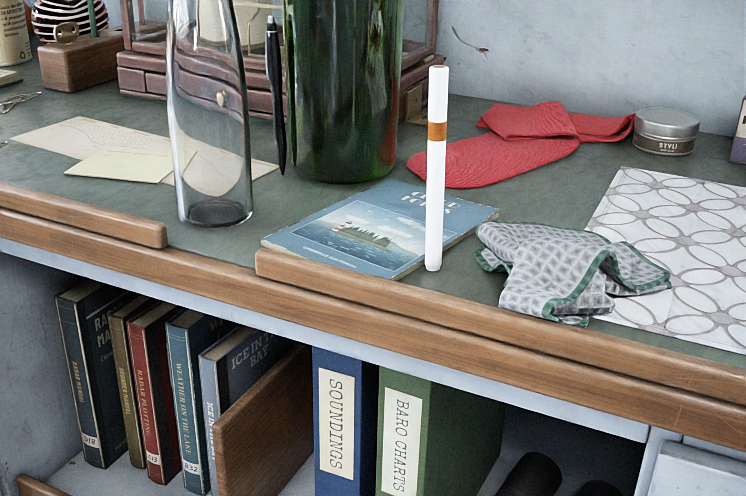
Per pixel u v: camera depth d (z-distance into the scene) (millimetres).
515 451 999
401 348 510
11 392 856
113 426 947
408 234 595
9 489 883
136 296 903
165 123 834
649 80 856
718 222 638
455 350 492
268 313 549
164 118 850
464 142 791
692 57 827
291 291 533
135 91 905
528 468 895
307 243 578
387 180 691
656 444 491
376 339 516
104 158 732
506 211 650
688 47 825
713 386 429
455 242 593
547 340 463
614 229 622
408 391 688
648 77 855
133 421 922
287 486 935
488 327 478
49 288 875
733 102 827
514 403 526
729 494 462
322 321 531
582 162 757
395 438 717
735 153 762
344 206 639
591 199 677
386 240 585
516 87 924
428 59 882
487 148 769
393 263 553
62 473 944
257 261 538
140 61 883
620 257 559
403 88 829
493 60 923
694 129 771
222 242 588
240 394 863
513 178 716
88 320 868
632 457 993
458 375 537
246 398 808
